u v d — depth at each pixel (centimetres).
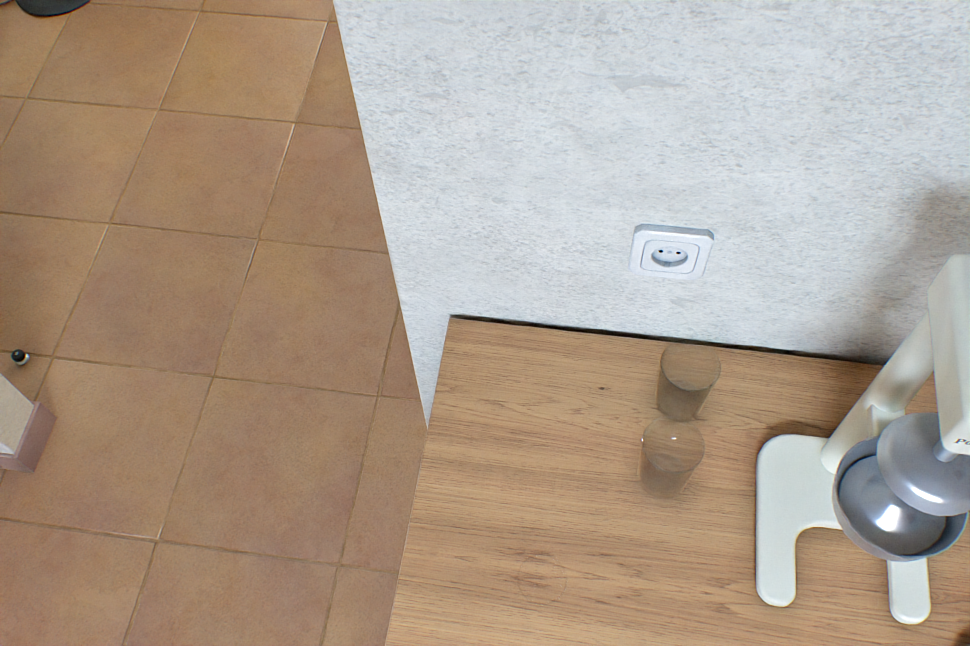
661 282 108.5
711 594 101.6
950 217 91.4
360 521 201.1
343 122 258.6
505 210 101.0
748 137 86.1
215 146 256.0
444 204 101.8
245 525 201.8
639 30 77.3
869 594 100.9
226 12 282.4
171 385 219.7
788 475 105.7
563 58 81.1
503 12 77.8
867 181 88.8
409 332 128.4
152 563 198.9
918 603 98.1
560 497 107.8
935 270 98.9
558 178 95.1
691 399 113.3
